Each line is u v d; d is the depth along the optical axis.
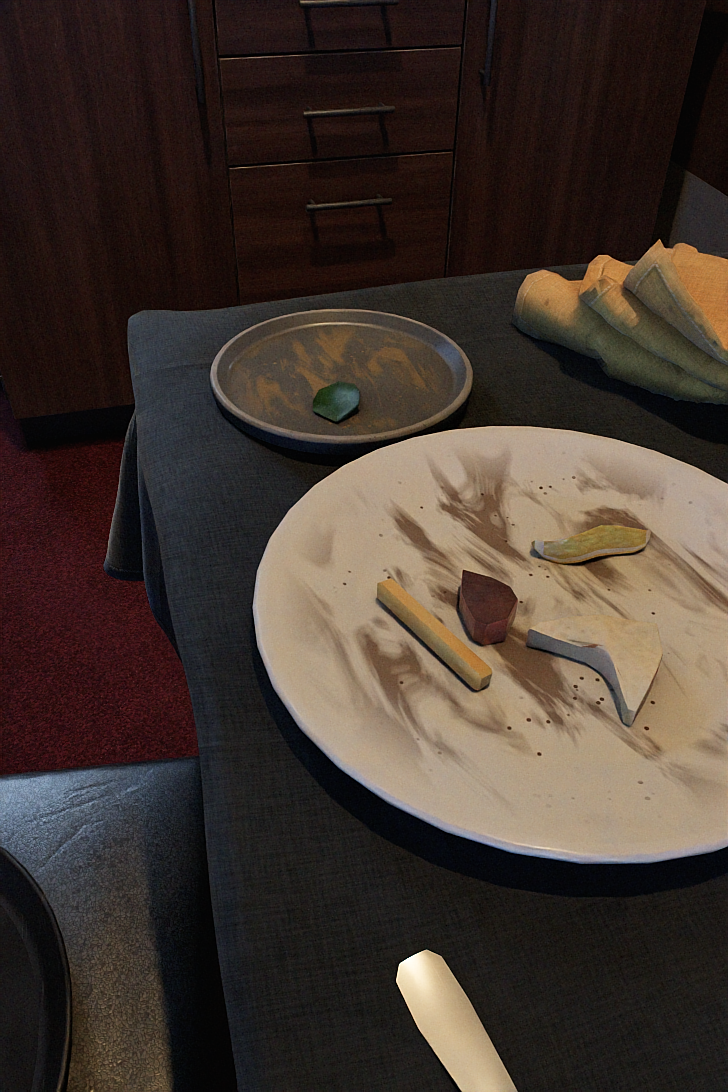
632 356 0.558
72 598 1.489
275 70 1.447
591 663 0.379
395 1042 0.273
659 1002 0.285
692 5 1.562
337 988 0.283
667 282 0.510
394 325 0.610
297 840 0.323
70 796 0.648
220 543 0.443
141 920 0.577
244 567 0.431
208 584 0.420
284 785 0.340
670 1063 0.271
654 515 0.457
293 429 0.515
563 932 0.302
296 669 0.363
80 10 1.322
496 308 0.661
